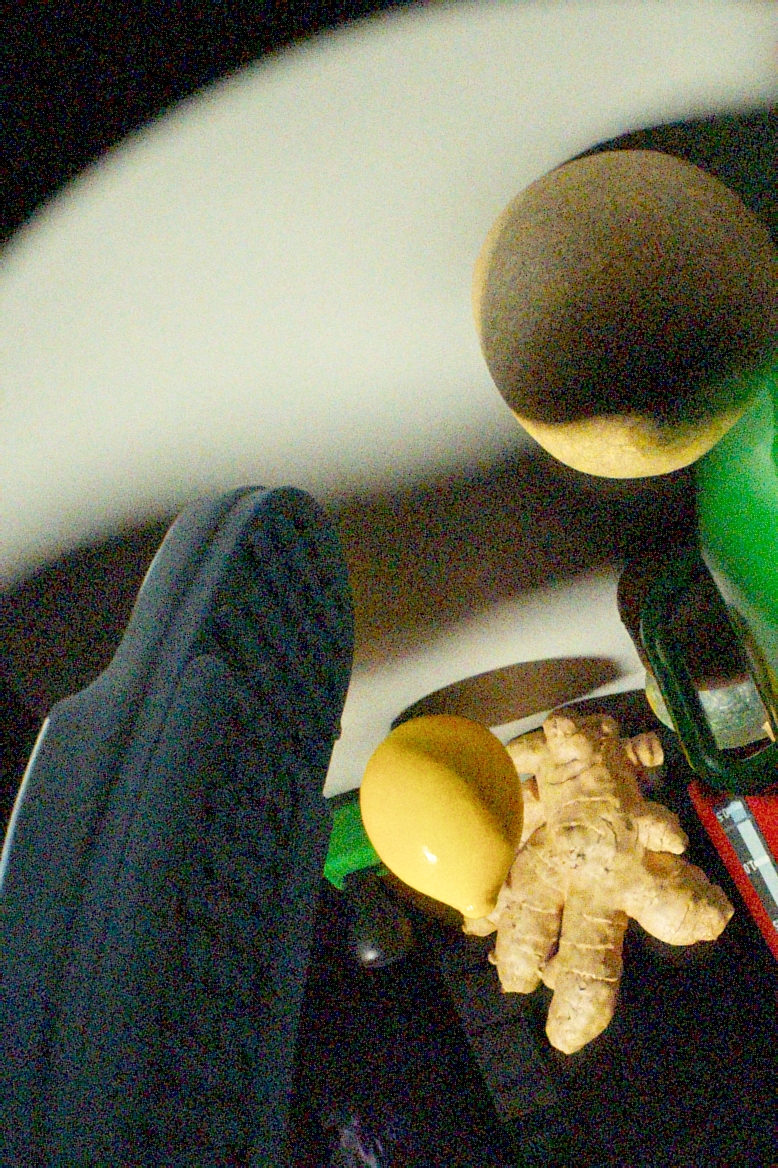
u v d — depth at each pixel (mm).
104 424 94
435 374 124
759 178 96
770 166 93
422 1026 1176
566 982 344
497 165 80
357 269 91
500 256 81
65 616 134
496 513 180
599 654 301
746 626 140
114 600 140
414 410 132
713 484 135
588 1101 1219
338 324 101
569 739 339
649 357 79
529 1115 913
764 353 82
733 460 129
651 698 293
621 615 222
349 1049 1136
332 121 60
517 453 159
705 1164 1233
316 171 68
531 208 76
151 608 54
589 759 341
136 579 138
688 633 210
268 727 65
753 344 80
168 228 65
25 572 114
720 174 93
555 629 262
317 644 75
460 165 78
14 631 127
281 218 74
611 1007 346
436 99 63
